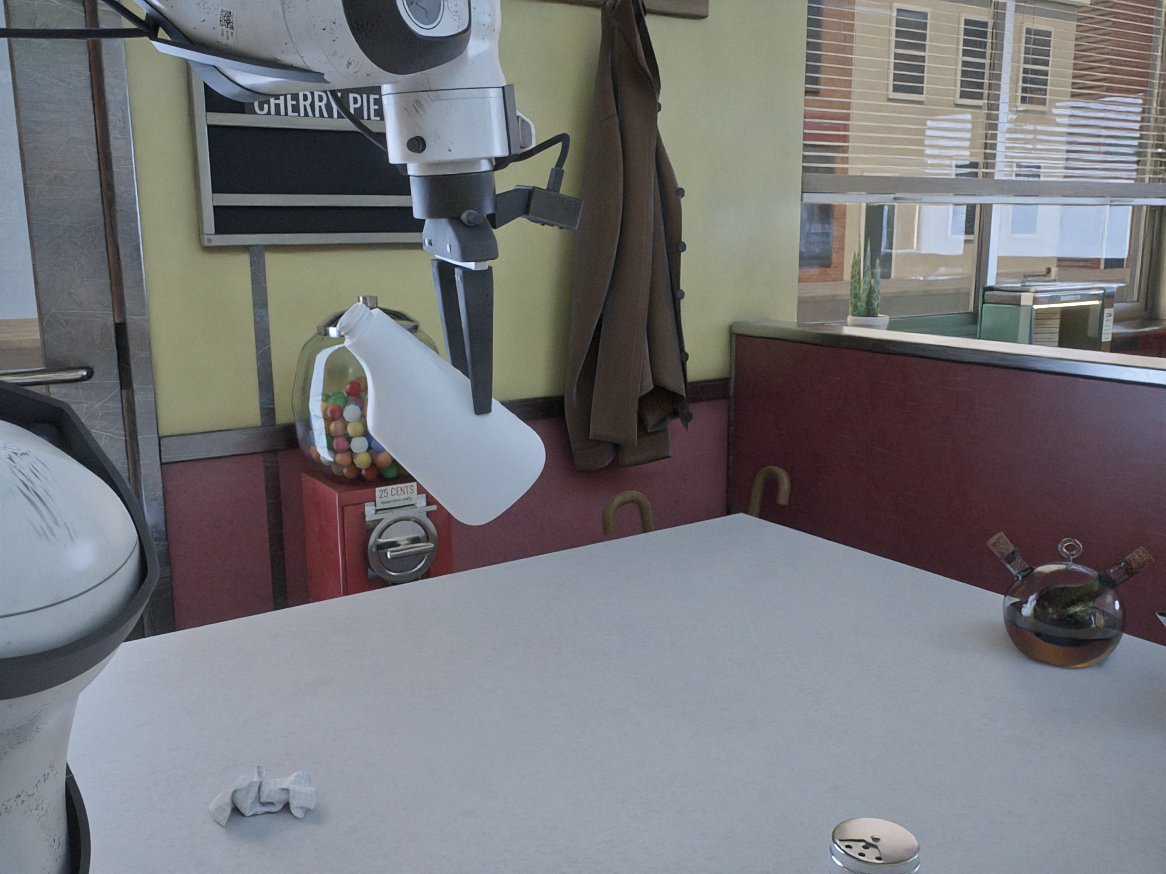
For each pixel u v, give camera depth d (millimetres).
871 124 2170
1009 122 2411
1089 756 903
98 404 1504
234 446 1569
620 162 1693
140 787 864
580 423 1812
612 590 1325
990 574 1602
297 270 1583
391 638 1175
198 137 1454
